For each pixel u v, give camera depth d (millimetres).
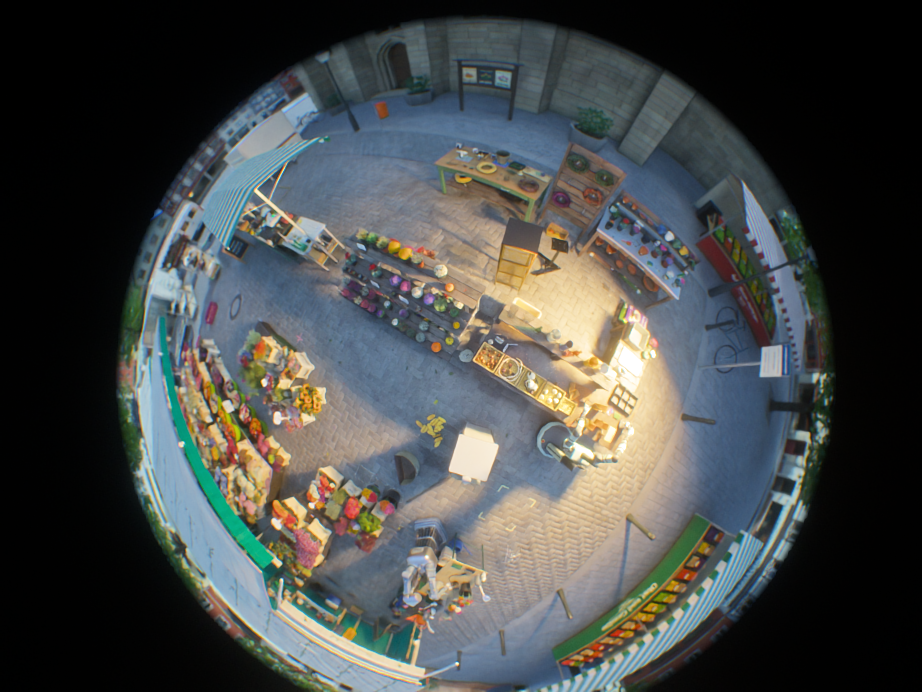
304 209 3321
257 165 1117
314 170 3364
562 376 2468
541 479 3194
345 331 3251
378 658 1018
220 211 1064
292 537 2320
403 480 3101
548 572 3142
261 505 2596
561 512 3178
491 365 2434
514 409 3219
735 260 2372
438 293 3098
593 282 3264
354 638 2178
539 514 3178
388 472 3196
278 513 2249
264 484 2706
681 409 3219
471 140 3357
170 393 931
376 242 2215
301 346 3242
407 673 904
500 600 3121
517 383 2450
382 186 3324
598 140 2810
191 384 2337
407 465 3196
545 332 2239
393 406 3222
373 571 3138
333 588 3104
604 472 3193
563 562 3148
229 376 3182
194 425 2151
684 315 3257
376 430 3216
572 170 1913
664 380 3232
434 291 3104
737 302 3183
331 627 2135
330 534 2804
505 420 3216
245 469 2344
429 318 2544
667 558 2922
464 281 2302
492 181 2508
